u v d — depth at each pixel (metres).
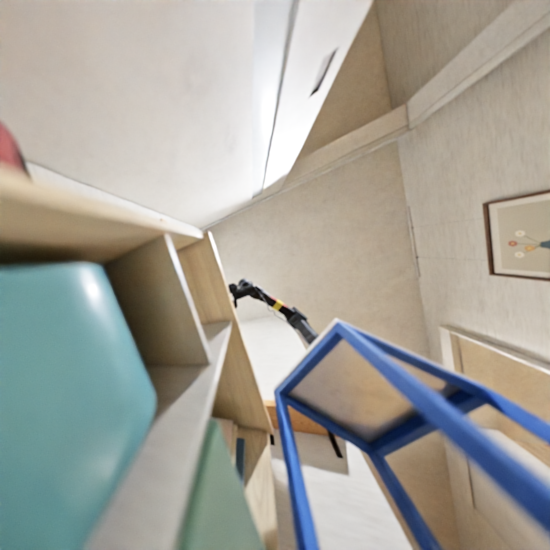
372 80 1.236
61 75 0.288
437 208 1.131
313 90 0.517
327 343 0.440
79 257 0.284
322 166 1.285
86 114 0.359
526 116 0.713
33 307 0.138
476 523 1.538
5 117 0.317
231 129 0.545
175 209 1.042
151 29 0.271
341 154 1.216
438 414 0.198
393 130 1.091
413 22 0.982
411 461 1.798
